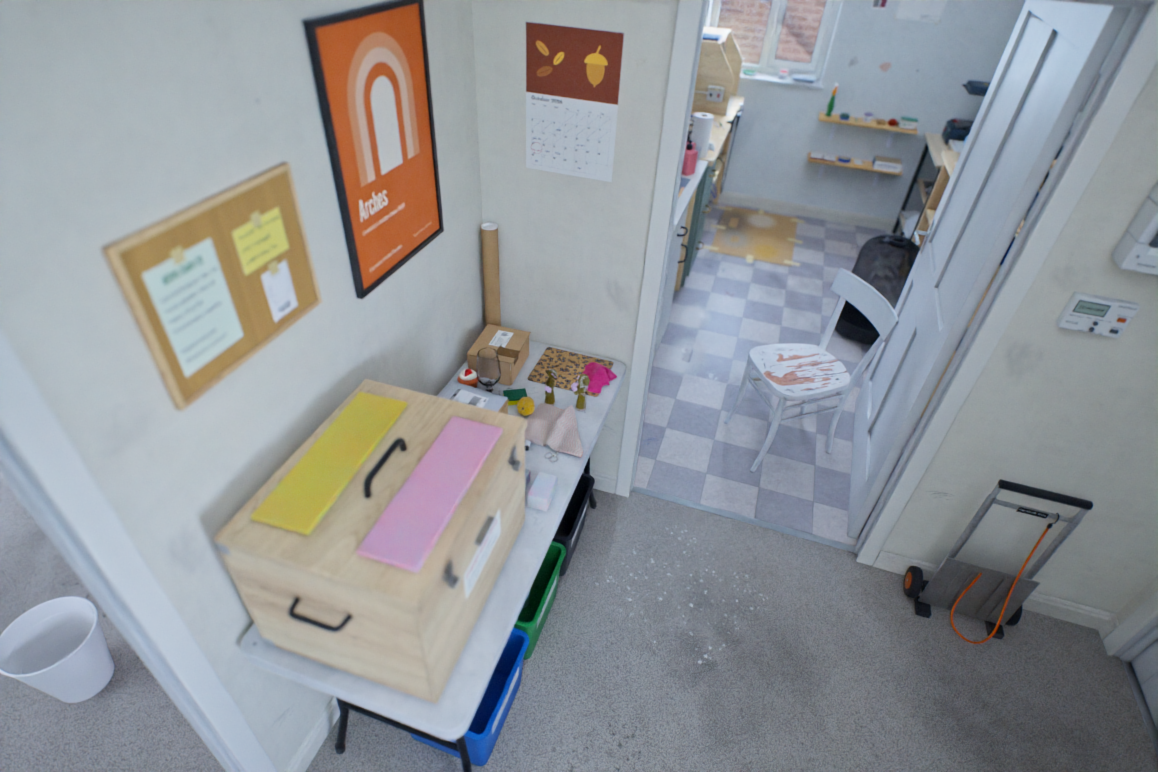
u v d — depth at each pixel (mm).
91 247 950
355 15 1354
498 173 2135
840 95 4879
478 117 2041
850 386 2877
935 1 4368
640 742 2047
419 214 1814
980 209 2169
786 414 3378
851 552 2685
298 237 1357
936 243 2677
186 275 1107
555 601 2432
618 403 2568
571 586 2487
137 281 1022
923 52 4558
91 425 1017
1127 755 2092
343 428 1463
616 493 2870
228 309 1217
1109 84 1516
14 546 2502
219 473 1314
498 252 2270
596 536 2684
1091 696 2244
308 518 1257
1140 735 2145
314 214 1407
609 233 2136
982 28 4375
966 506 2328
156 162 1018
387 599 1155
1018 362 1955
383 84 1514
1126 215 1641
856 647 2345
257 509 1268
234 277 1214
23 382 890
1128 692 2262
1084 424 2004
